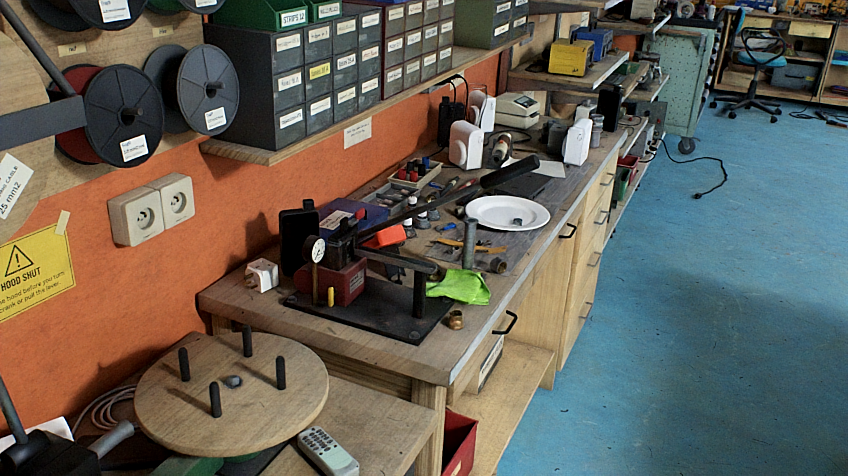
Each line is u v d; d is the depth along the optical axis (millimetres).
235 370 1206
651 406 2647
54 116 894
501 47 2519
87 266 1260
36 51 918
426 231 1866
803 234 4107
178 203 1386
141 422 1083
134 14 1068
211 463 1131
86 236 1243
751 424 2578
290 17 1359
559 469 2335
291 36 1378
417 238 1826
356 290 1512
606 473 2328
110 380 1372
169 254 1446
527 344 2660
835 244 4001
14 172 882
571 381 2765
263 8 1329
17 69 856
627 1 4695
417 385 1395
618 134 2713
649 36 5061
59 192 1139
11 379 1167
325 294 1493
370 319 1450
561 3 2859
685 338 3072
